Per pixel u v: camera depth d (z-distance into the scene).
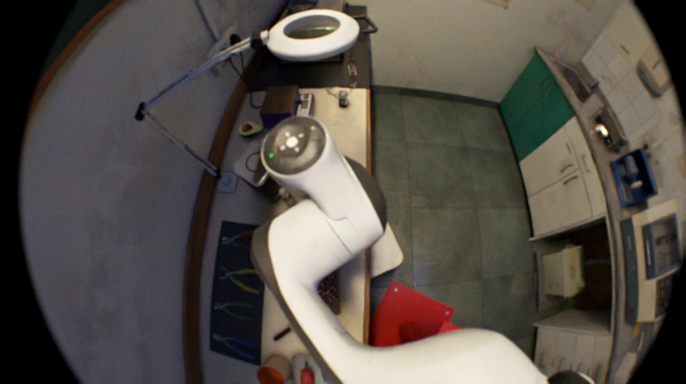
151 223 0.384
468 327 1.236
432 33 1.309
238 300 0.531
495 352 0.106
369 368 0.132
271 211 0.636
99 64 0.175
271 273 0.212
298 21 0.321
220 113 0.679
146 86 0.324
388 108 1.897
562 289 1.050
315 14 0.318
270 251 0.221
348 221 0.227
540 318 1.204
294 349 0.491
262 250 0.221
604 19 0.581
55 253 0.111
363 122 0.758
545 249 1.385
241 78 0.762
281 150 0.205
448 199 1.589
